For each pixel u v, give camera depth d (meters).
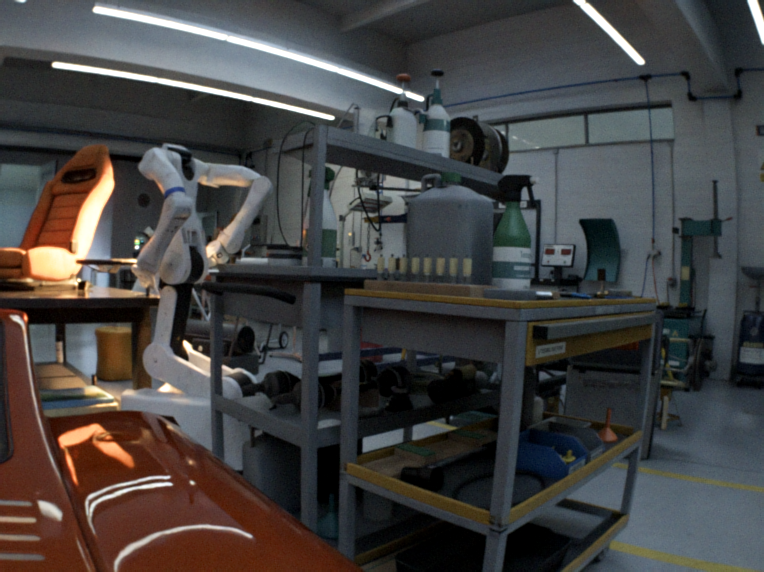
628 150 5.642
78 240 2.705
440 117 1.701
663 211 5.381
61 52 4.409
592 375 2.773
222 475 0.952
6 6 3.856
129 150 9.394
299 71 6.512
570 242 6.209
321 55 6.730
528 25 6.469
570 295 1.662
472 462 1.387
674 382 3.140
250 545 0.690
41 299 2.034
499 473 0.990
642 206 5.557
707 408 3.670
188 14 5.357
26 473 0.717
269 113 10.544
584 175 6.053
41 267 2.408
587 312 1.176
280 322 1.451
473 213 1.225
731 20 4.556
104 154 2.998
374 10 6.541
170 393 2.238
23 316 1.462
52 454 0.821
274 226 10.329
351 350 1.276
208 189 12.263
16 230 12.661
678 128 5.190
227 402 1.601
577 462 1.273
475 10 6.570
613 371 2.713
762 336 4.264
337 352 5.013
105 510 0.738
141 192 11.107
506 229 1.172
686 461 2.532
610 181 5.822
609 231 5.732
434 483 1.210
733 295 4.775
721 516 1.801
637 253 5.616
